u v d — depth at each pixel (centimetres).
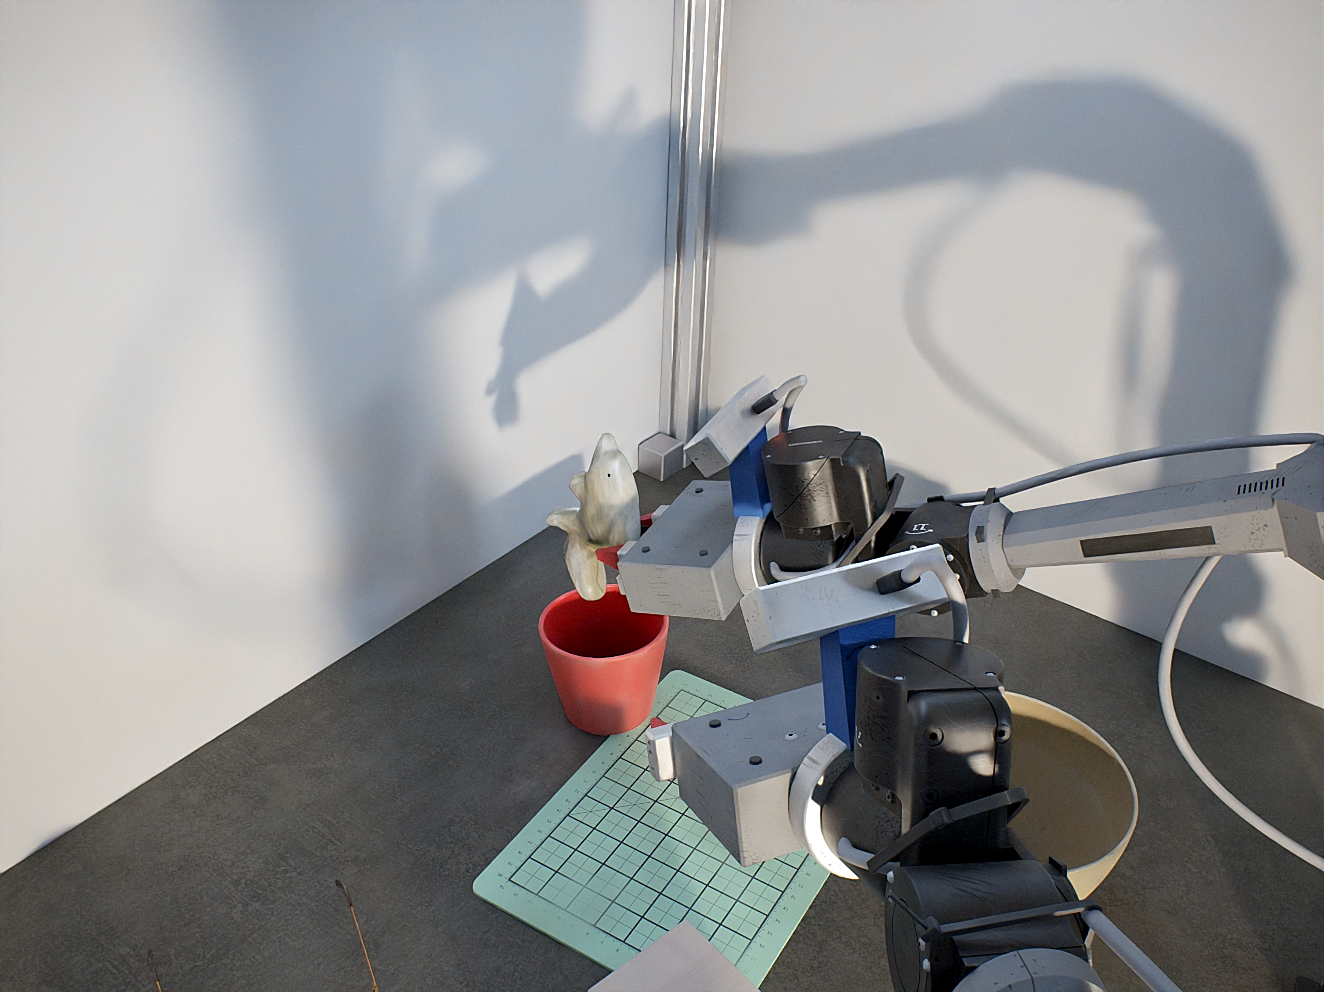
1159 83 97.1
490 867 92.2
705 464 78.0
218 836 94.3
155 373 86.0
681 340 134.3
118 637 91.6
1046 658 115.4
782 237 125.3
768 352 132.7
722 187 127.3
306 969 84.7
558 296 118.8
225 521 95.8
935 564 48.1
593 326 125.1
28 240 75.5
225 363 90.5
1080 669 114.2
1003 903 41.8
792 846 55.4
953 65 106.7
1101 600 120.0
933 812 44.8
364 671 110.9
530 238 112.6
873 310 122.2
